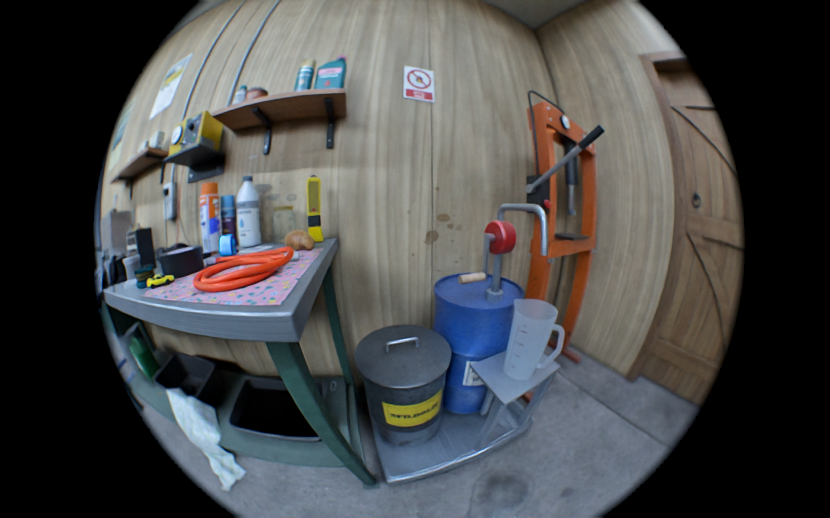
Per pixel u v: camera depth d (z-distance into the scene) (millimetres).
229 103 433
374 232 779
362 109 668
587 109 809
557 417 569
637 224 656
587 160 834
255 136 535
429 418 488
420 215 831
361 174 722
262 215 612
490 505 215
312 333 754
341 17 490
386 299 845
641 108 409
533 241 791
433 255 882
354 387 778
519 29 817
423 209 831
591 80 667
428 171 808
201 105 352
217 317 134
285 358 198
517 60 858
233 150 507
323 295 749
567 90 899
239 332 147
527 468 349
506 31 788
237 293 186
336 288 764
